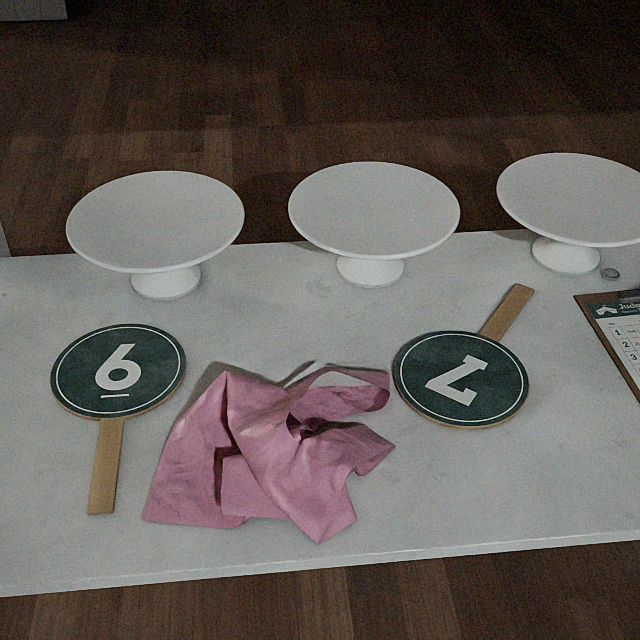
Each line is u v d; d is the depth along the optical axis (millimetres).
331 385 961
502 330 1031
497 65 2208
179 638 939
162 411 927
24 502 828
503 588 993
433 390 947
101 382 953
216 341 1019
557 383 967
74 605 970
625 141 1880
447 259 1158
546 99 2048
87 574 765
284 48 2286
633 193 1100
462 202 1671
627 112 1996
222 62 2207
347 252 987
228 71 2162
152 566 772
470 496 839
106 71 2154
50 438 894
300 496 808
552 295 1097
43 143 1847
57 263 1142
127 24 2415
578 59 2245
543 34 2385
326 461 813
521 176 1132
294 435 791
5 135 1875
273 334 1030
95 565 773
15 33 2353
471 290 1104
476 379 962
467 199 1680
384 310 1069
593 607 974
